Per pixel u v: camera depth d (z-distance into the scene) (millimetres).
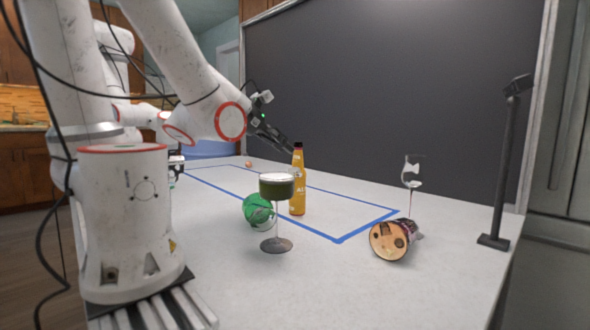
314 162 1490
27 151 2557
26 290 1460
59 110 397
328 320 369
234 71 4831
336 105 1336
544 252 897
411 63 1038
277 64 1650
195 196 948
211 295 417
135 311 371
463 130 926
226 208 827
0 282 1520
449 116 955
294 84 1552
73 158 400
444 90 959
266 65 1735
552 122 852
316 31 1387
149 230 368
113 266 349
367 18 1161
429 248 586
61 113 399
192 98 442
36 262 1747
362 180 1255
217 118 461
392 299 415
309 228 686
